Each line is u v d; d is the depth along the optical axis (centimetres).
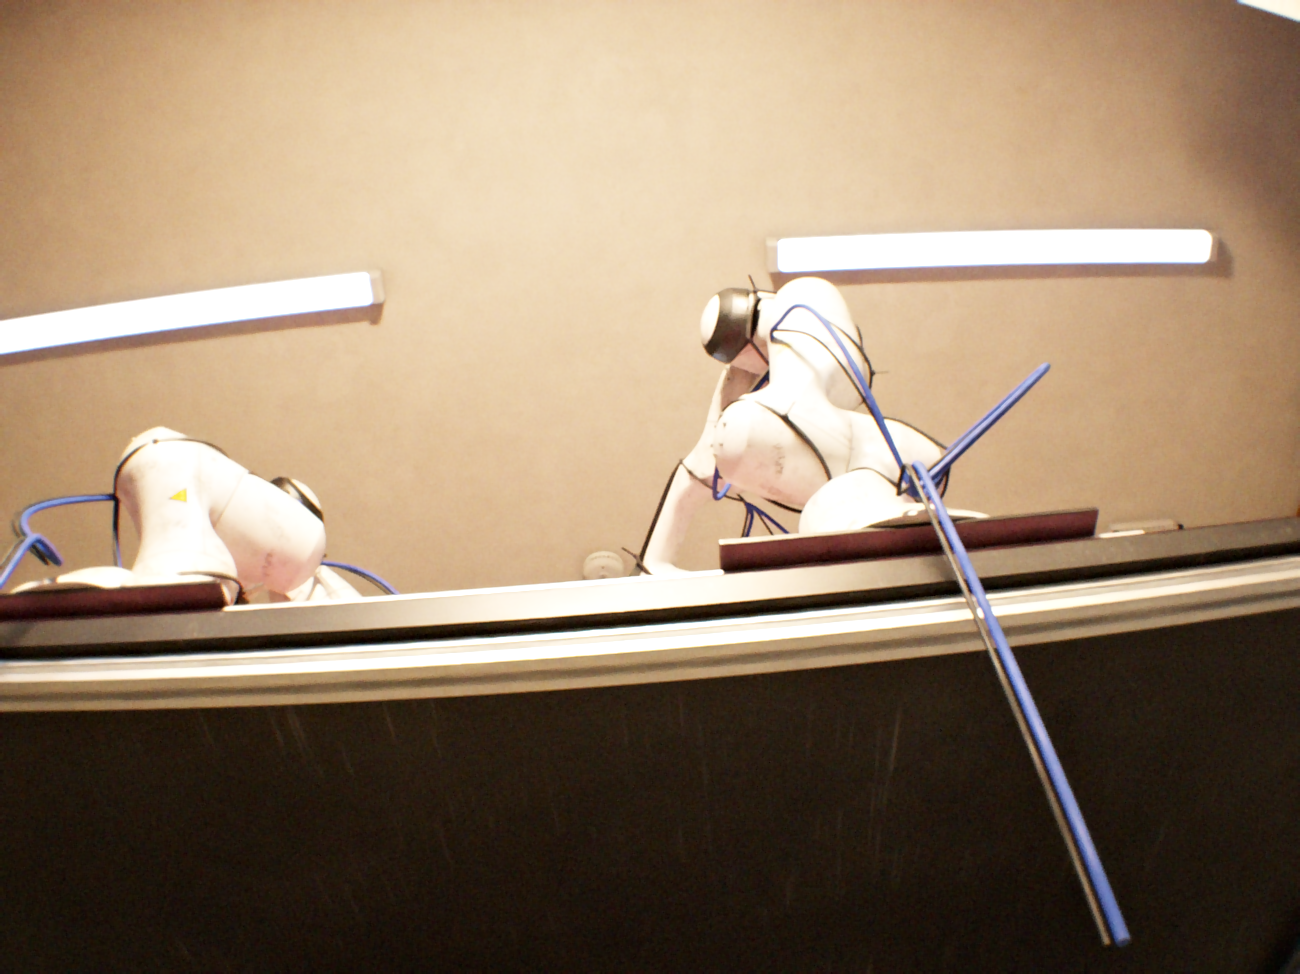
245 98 225.0
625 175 240.5
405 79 225.5
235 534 110.3
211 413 269.3
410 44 221.1
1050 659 78.2
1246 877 98.4
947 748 83.0
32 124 222.9
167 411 268.2
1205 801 90.0
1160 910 100.0
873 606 73.6
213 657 73.8
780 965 99.7
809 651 73.1
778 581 75.3
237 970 98.9
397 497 285.8
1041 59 226.3
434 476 282.7
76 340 255.2
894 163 240.4
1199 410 279.7
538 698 78.0
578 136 234.9
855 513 95.8
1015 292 259.2
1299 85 227.3
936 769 84.4
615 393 271.4
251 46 218.4
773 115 233.6
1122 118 233.9
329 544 293.4
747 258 252.8
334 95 226.3
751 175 241.4
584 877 90.1
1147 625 72.8
